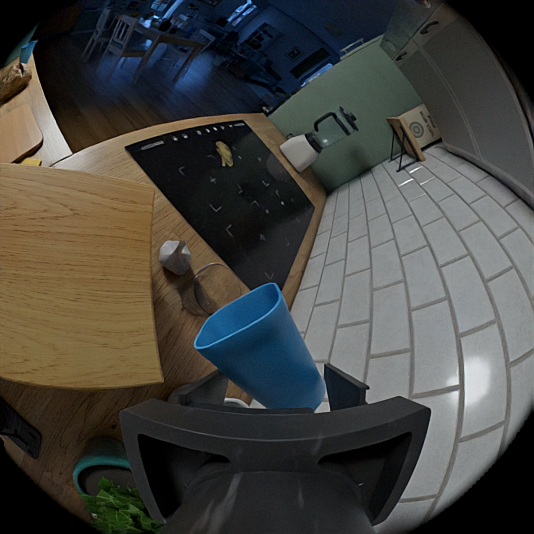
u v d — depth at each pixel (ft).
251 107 10.758
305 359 0.372
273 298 0.503
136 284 0.523
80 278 0.406
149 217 0.621
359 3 2.086
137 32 5.872
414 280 0.950
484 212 0.684
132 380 0.406
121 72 4.454
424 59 0.568
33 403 0.276
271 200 2.092
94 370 0.344
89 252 0.445
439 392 0.413
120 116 4.165
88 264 0.434
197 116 6.640
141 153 1.183
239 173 1.883
